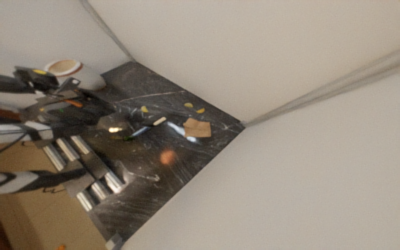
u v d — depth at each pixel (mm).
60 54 485
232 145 385
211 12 183
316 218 61
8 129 199
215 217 124
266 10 141
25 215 881
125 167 417
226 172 214
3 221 865
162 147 451
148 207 361
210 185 217
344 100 134
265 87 250
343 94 147
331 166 79
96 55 572
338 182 68
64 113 264
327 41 132
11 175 228
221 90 378
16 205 911
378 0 94
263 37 169
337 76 155
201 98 565
